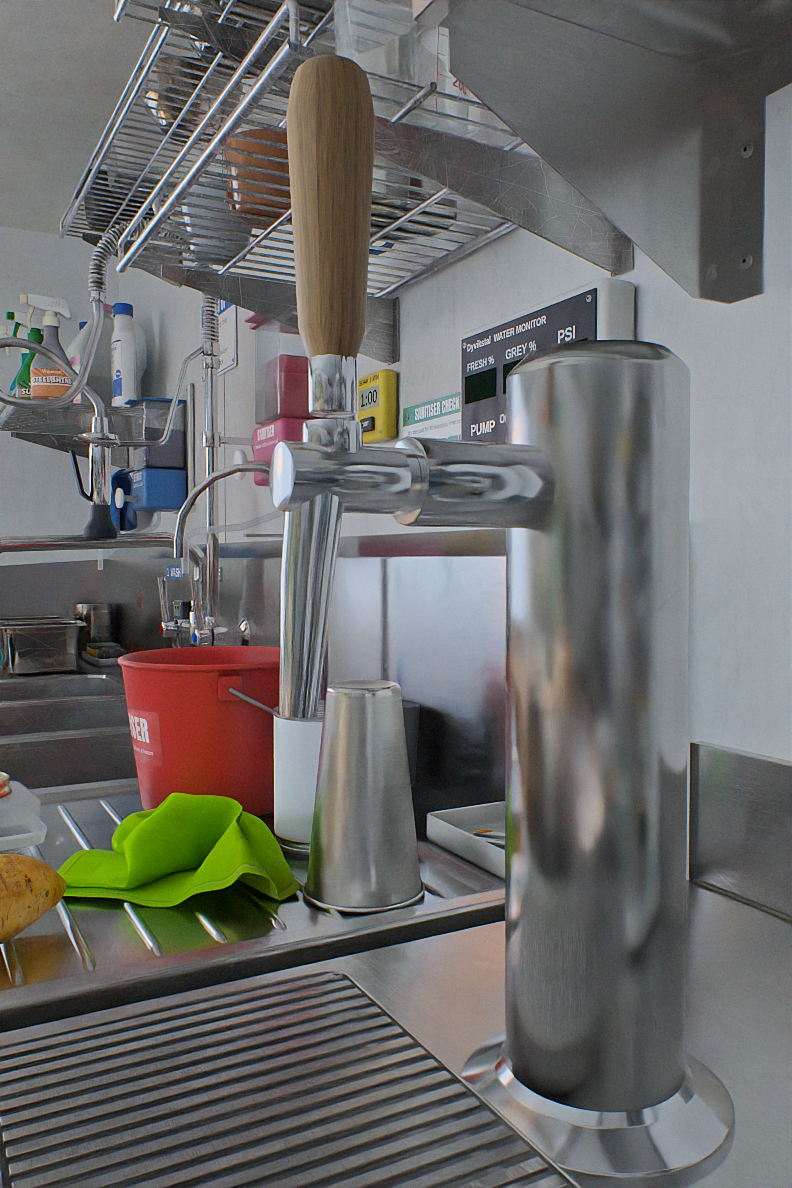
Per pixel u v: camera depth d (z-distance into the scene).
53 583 2.322
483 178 0.678
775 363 0.619
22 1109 0.392
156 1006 0.486
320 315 0.324
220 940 0.584
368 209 0.330
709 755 0.659
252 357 1.516
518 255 0.870
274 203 0.825
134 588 2.118
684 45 0.611
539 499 0.362
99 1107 0.358
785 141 0.609
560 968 0.369
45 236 2.305
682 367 0.369
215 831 0.716
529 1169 0.321
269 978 0.518
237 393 1.585
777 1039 0.451
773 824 0.611
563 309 0.754
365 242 0.330
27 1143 0.336
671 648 0.368
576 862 0.365
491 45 0.552
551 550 0.366
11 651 1.920
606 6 0.568
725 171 0.645
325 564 0.327
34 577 2.300
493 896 0.627
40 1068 0.386
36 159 1.882
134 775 1.287
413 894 0.648
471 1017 0.474
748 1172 0.354
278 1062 0.390
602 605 0.359
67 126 1.739
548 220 0.707
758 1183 0.347
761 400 0.630
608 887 0.363
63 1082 0.378
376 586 1.051
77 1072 0.383
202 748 0.825
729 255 0.649
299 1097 0.400
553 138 0.575
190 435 1.806
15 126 1.738
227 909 0.637
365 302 0.333
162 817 0.687
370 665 1.068
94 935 0.593
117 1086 0.372
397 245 1.077
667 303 0.704
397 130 0.644
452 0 0.514
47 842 0.789
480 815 0.798
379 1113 0.354
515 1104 0.379
